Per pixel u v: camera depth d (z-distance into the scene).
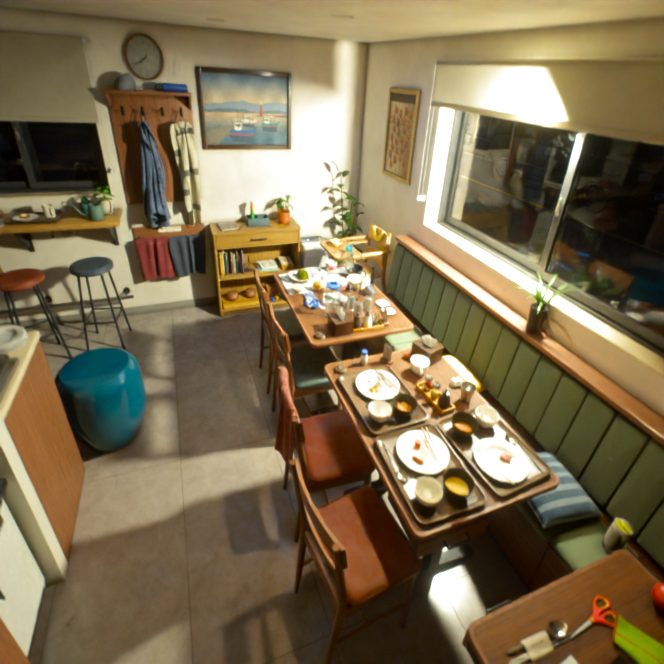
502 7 1.521
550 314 2.153
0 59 2.766
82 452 2.555
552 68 1.883
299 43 3.423
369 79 3.686
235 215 3.890
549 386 2.069
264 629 1.804
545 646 1.128
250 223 3.785
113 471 2.451
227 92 3.389
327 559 1.454
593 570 1.322
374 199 3.912
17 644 1.486
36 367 1.927
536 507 1.773
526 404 2.203
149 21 2.991
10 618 1.524
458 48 2.543
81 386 2.263
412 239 3.323
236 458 2.587
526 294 2.291
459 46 2.533
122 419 2.413
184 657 1.703
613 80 1.639
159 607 1.854
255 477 2.475
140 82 3.151
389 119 3.432
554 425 2.041
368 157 3.913
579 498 1.786
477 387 2.439
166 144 3.390
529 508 1.847
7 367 1.747
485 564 2.100
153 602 1.869
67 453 2.182
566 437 1.987
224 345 3.615
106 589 1.904
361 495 1.850
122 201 3.481
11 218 3.093
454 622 1.867
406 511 1.468
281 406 1.910
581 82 1.764
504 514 2.034
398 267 3.380
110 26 2.940
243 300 4.104
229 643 1.753
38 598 1.762
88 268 3.159
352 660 1.725
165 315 3.984
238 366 3.376
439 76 2.654
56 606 1.836
